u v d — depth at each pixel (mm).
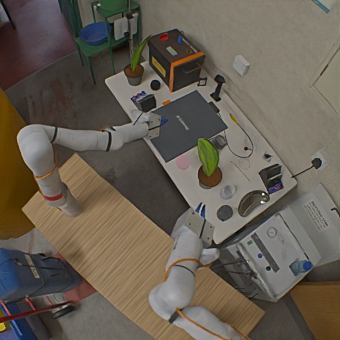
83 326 1697
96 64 2511
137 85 1549
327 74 613
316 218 1301
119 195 1363
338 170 1078
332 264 1428
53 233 1273
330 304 1188
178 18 1544
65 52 2572
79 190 1359
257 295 1502
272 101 1273
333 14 663
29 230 1892
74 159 1417
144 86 1553
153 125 1074
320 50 820
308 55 892
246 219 1308
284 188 1376
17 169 1412
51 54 2562
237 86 1467
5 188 1339
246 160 1420
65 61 2522
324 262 1261
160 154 1388
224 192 1290
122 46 2616
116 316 1746
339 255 1173
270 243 1430
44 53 2570
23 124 1542
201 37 1474
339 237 1190
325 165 1108
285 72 1073
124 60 2541
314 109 1039
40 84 2406
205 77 1503
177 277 517
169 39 1401
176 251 609
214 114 1486
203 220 720
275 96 1231
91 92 2382
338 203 1174
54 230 1279
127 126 977
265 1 892
